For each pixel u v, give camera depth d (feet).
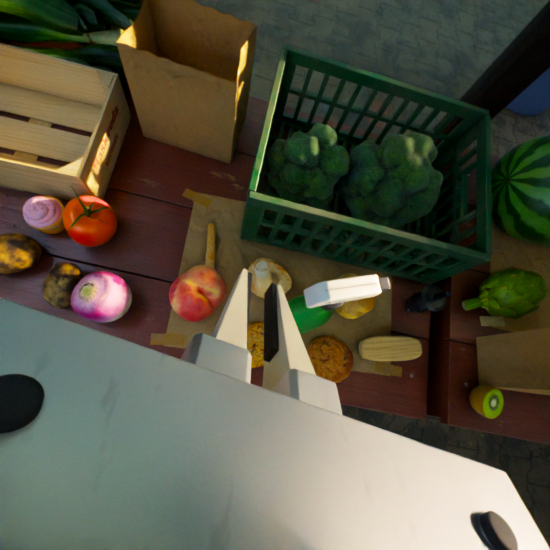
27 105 2.051
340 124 2.295
